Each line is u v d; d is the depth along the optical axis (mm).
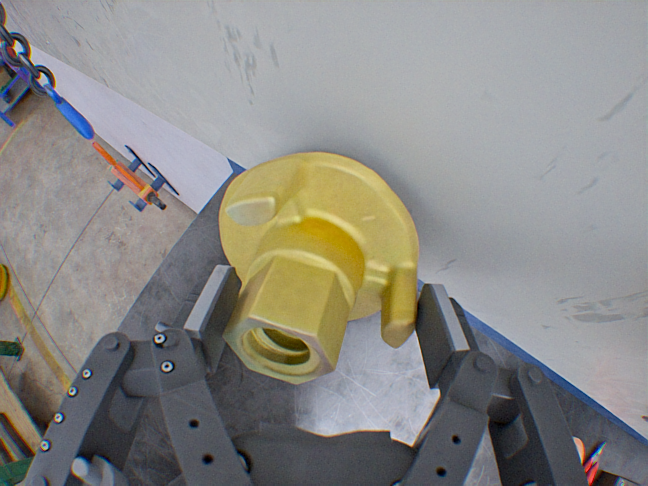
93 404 54
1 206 1297
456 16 52
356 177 116
